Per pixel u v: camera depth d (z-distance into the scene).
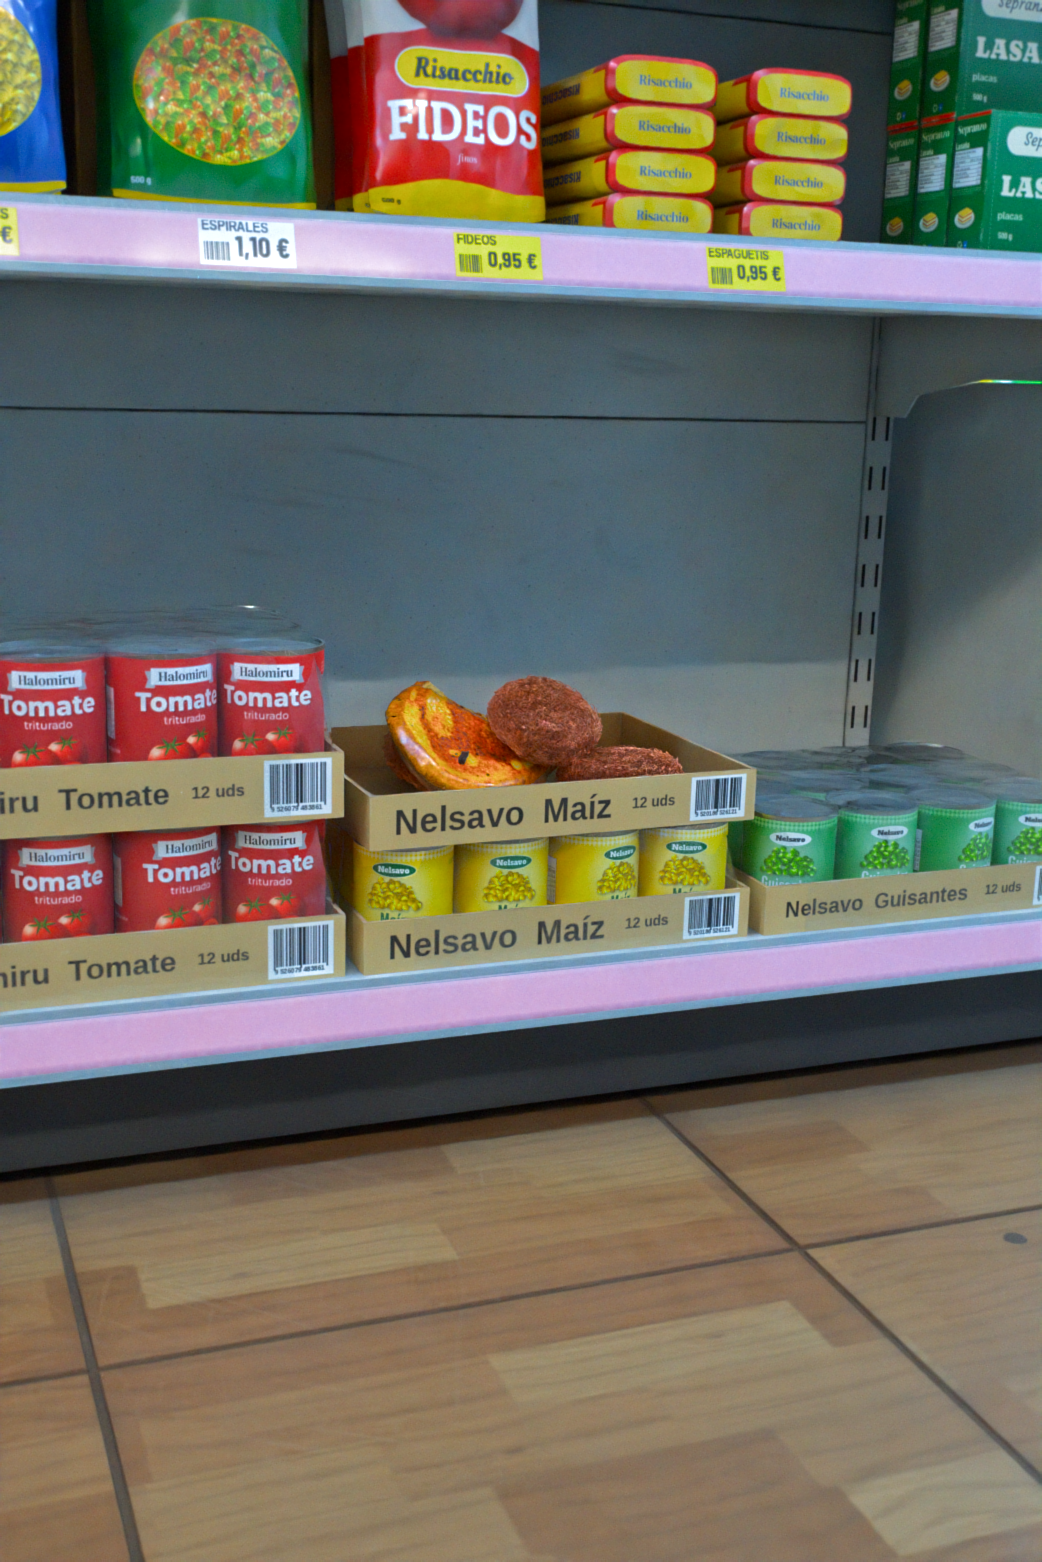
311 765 1.149
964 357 1.610
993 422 1.675
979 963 1.354
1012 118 1.230
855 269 1.184
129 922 1.153
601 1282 1.081
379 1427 0.925
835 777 1.450
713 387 1.691
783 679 1.795
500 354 1.608
